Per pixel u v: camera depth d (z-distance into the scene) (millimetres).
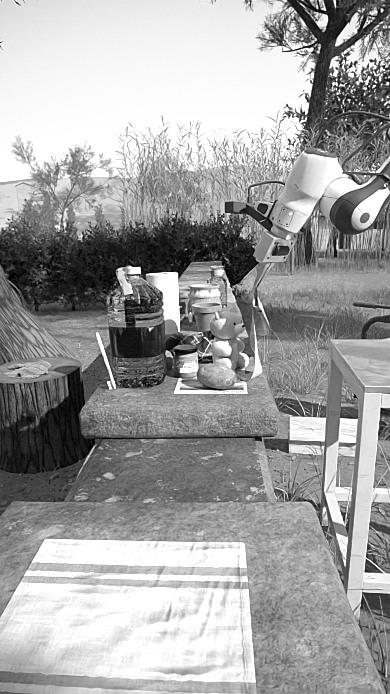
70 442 2186
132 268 1066
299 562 497
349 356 1212
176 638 404
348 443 2146
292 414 2687
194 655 386
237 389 1068
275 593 454
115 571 492
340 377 1400
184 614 431
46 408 2086
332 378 1404
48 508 616
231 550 520
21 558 517
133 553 520
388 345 1313
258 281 1092
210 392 1054
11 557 519
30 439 2094
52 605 446
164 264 6677
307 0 14092
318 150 922
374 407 985
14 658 387
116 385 1129
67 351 3827
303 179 923
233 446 942
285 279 10581
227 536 547
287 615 426
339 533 1298
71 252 6504
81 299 6700
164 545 532
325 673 365
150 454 919
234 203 1043
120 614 433
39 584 474
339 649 387
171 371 1231
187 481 813
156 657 386
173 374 1204
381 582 1104
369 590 1114
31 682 364
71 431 2192
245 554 512
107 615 432
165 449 939
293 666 373
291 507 600
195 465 869
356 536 1075
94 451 975
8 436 2106
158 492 780
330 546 1520
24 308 3586
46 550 529
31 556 520
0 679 367
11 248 6700
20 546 538
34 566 502
